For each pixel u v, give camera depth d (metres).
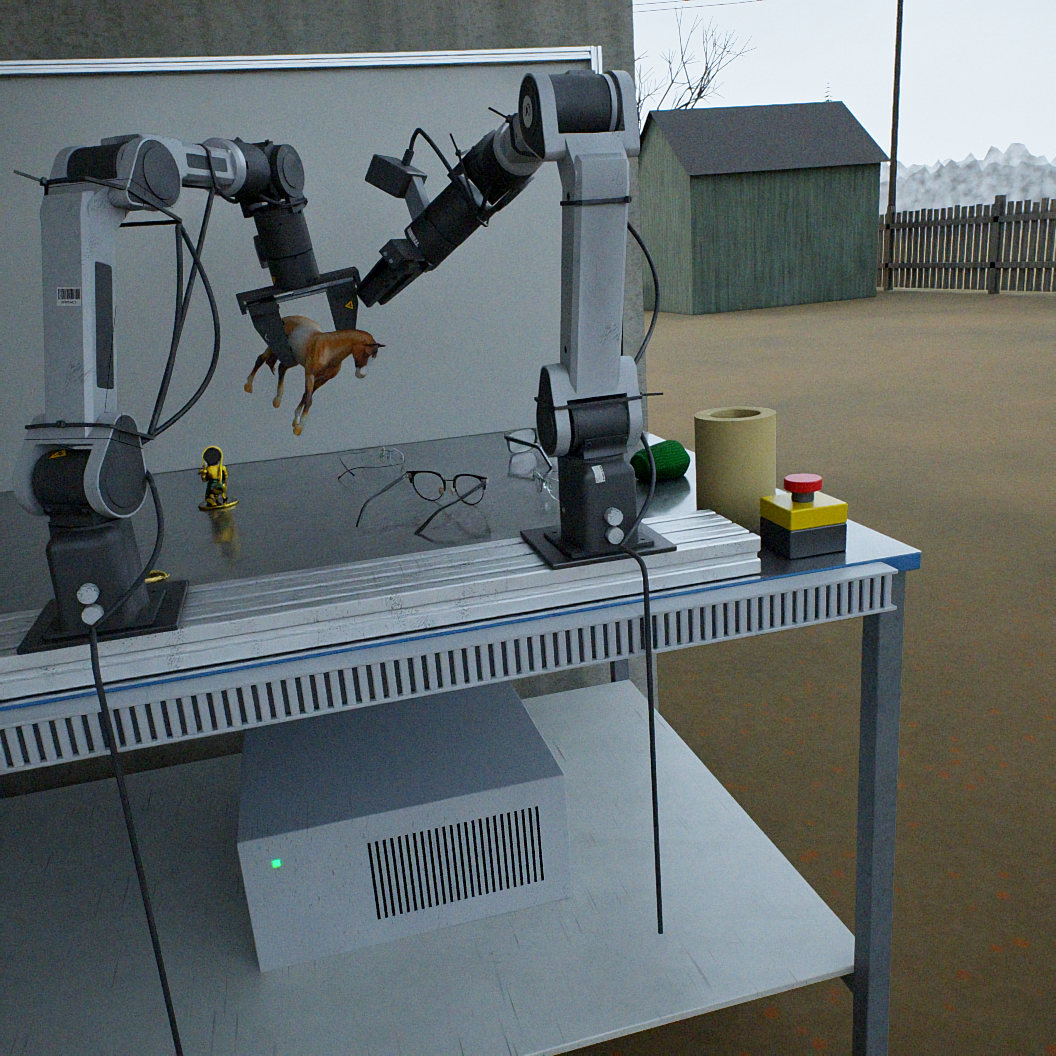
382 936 1.295
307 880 1.243
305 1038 1.152
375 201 1.678
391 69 1.629
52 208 0.820
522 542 1.015
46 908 1.429
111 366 0.841
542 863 1.330
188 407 0.897
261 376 1.705
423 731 1.450
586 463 0.930
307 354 1.187
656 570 0.956
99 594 0.823
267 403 1.720
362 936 1.287
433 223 1.104
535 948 1.267
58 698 0.818
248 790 1.325
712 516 1.049
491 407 1.829
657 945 1.256
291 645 0.871
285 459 1.741
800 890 1.339
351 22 1.724
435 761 1.362
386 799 1.276
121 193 0.829
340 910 1.268
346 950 1.286
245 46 1.691
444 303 1.754
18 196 1.538
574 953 1.253
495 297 1.776
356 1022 1.169
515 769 1.325
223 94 1.575
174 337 0.871
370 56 1.598
